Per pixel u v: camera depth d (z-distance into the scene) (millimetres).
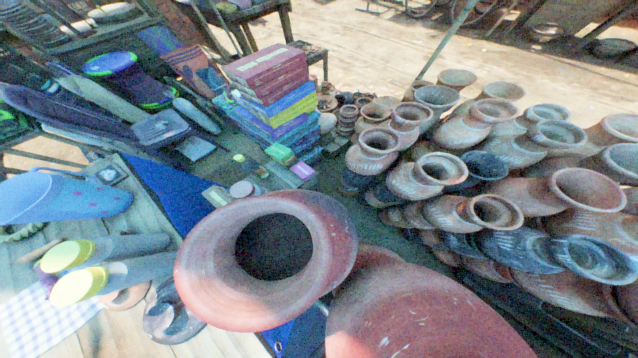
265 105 512
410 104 534
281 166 692
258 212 235
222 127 1641
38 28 887
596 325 448
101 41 1043
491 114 547
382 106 837
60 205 316
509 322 834
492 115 546
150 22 1103
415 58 2010
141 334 305
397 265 324
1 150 645
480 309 232
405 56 2044
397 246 1031
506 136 558
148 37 984
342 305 278
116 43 1085
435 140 666
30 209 286
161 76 1355
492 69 1815
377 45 2216
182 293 166
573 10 1861
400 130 555
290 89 540
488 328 207
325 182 1277
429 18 2496
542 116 600
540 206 448
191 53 970
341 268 257
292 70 493
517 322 832
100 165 507
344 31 2465
